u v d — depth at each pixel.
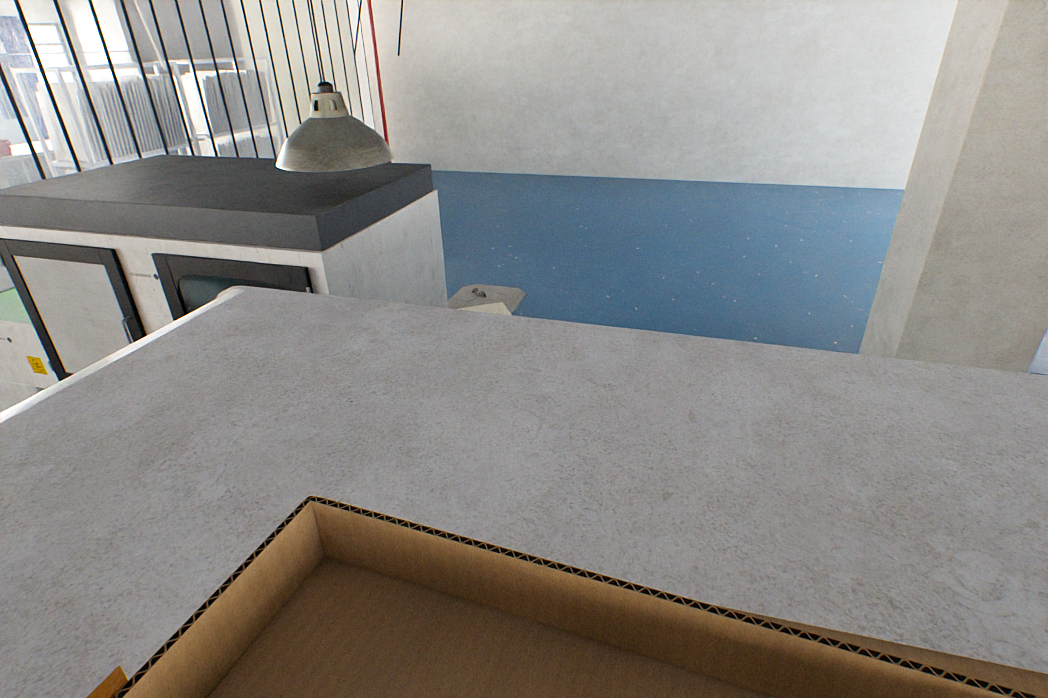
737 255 6.812
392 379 0.942
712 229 7.744
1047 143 2.470
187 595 0.580
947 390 0.877
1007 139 2.504
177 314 2.154
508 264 6.719
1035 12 2.294
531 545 0.627
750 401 0.862
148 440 0.811
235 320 1.160
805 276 6.179
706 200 9.108
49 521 0.676
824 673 0.253
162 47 6.931
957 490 0.687
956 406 0.839
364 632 0.304
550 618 0.302
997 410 0.828
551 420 0.831
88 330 2.363
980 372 0.921
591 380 0.925
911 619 0.538
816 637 0.249
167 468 0.756
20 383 2.721
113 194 2.162
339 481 0.726
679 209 8.672
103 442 0.810
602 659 0.288
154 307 2.206
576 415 0.840
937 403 0.847
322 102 1.916
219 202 2.008
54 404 0.900
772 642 0.255
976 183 2.610
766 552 0.611
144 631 0.546
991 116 2.485
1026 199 2.582
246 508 0.687
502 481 0.719
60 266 2.236
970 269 2.774
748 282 6.065
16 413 0.881
